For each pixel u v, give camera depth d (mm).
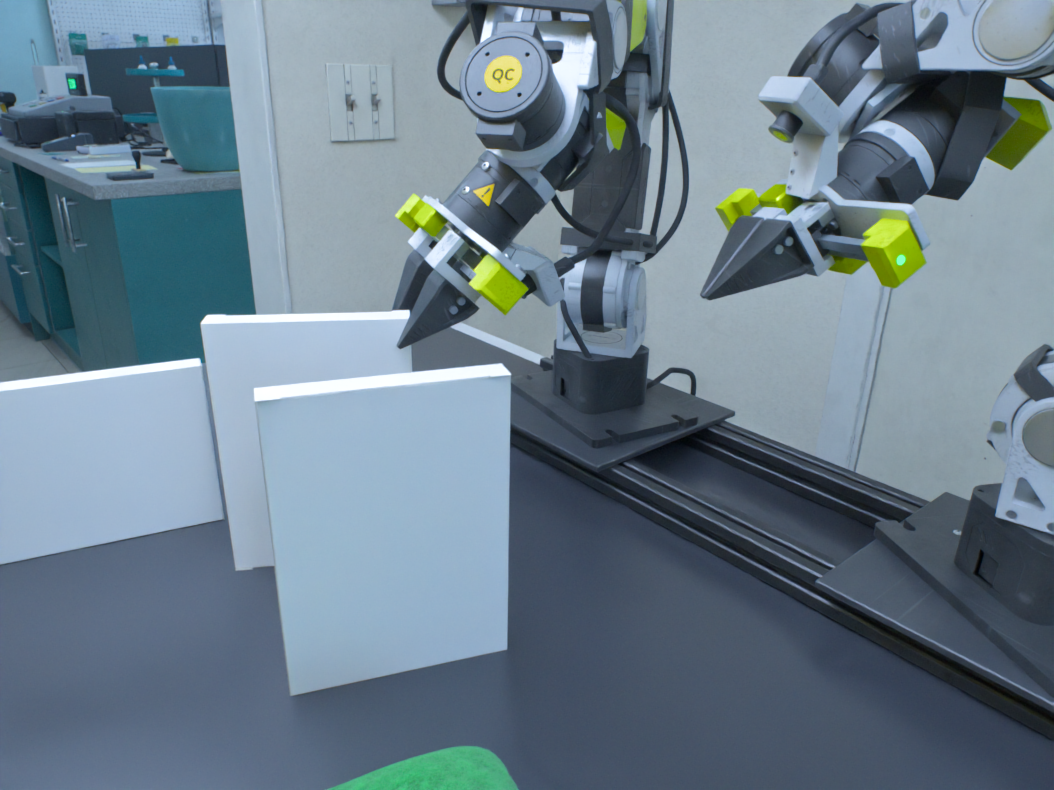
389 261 1380
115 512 633
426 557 481
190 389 625
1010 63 428
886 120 489
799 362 1267
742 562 615
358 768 437
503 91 461
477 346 1114
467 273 515
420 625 498
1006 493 492
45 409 584
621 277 732
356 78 1234
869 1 1057
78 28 4638
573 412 789
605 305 741
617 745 455
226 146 2356
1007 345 1026
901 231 421
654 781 432
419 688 494
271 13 1128
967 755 452
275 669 508
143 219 2211
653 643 537
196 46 3115
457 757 384
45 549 619
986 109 461
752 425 1366
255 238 1301
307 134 1216
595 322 762
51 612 557
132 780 427
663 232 1417
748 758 448
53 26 4548
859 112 501
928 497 1155
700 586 598
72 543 626
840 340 1192
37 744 448
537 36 474
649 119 738
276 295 1289
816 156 468
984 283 1030
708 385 1420
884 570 559
